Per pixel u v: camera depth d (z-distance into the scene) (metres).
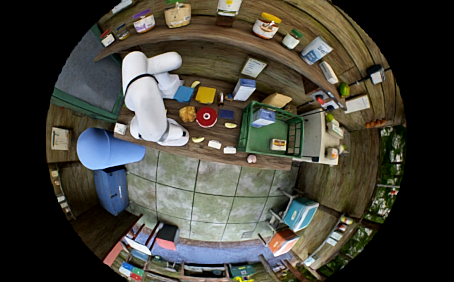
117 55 0.261
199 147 0.638
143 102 0.162
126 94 0.155
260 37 0.206
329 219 0.657
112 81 0.366
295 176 1.726
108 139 0.585
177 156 1.406
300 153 0.572
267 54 0.217
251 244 1.463
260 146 0.699
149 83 0.165
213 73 0.650
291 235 0.939
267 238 1.537
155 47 0.352
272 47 0.207
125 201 1.005
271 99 0.596
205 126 0.643
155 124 0.190
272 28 0.149
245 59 0.469
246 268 1.017
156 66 0.229
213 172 1.477
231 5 0.086
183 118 0.604
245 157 0.683
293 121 0.671
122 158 0.805
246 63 0.472
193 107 0.628
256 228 1.513
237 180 1.527
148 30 0.142
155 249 1.023
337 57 0.178
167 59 0.229
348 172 0.718
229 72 0.620
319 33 0.122
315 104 0.692
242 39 0.191
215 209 1.430
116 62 0.300
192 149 0.629
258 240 1.499
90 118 0.628
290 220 1.024
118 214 0.705
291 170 1.713
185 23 0.155
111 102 0.444
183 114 0.598
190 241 1.266
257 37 0.203
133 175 1.232
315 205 0.895
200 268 0.936
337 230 0.389
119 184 0.949
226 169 1.513
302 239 0.842
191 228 1.315
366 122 0.418
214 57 0.483
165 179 1.342
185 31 0.165
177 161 1.400
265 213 1.566
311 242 0.634
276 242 0.962
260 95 0.741
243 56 0.448
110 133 0.652
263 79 0.623
